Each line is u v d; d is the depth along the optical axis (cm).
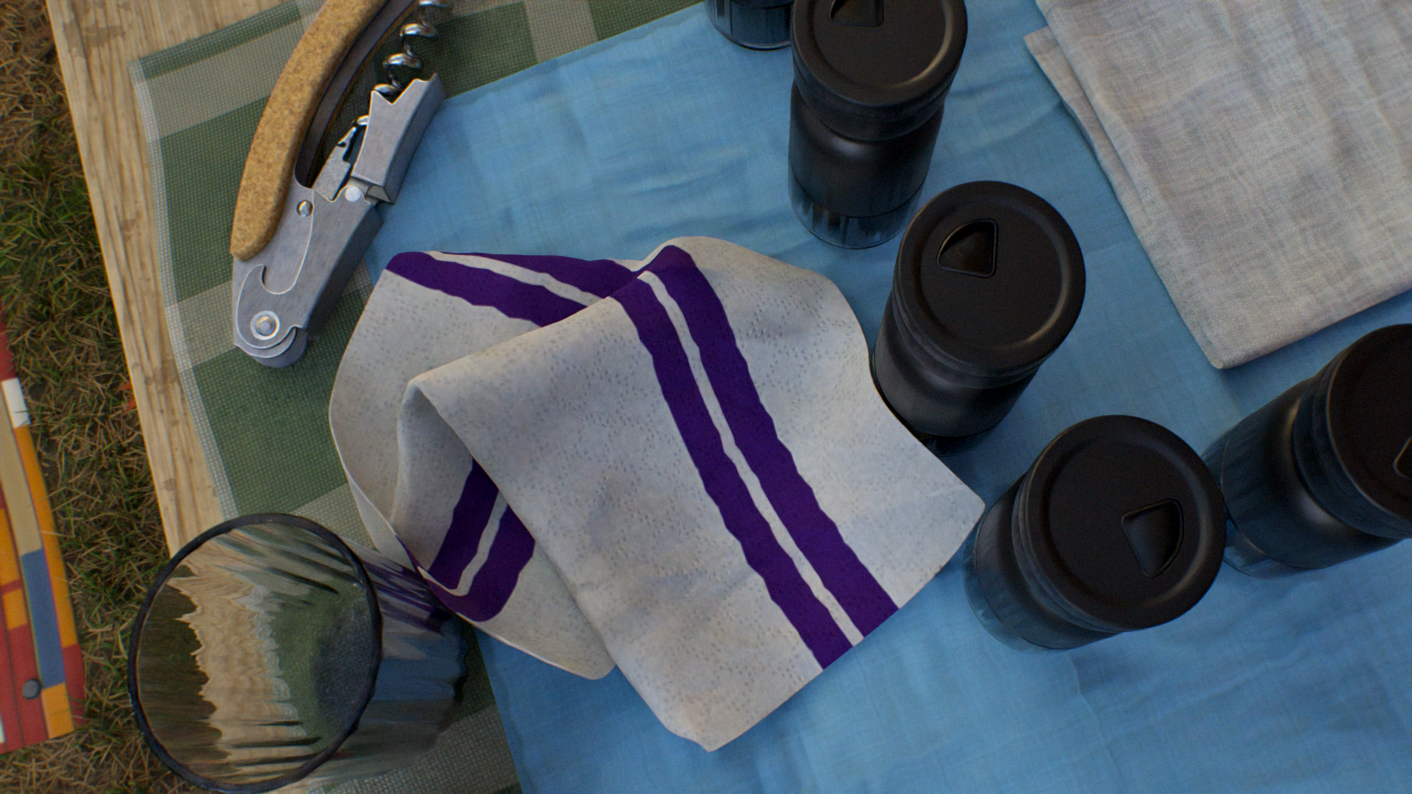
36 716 110.5
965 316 29.5
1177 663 36.7
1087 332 39.8
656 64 43.0
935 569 36.7
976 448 38.8
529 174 41.9
